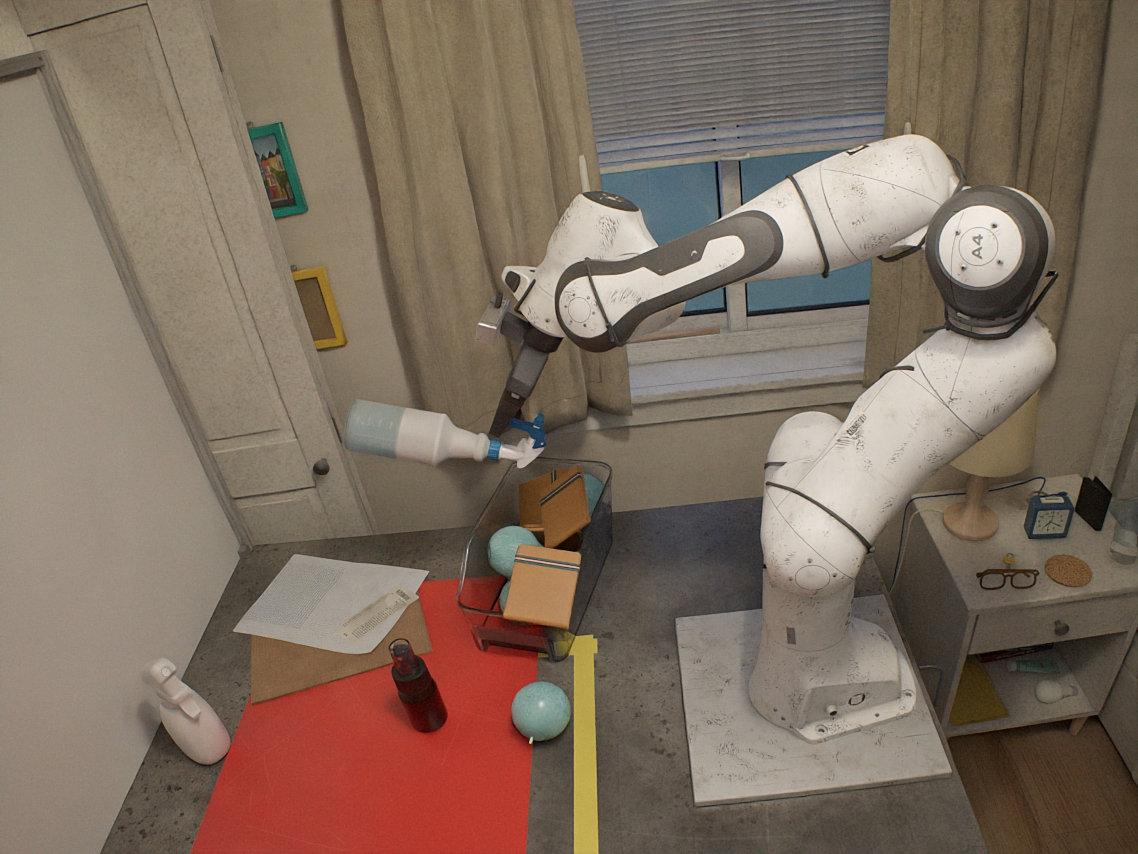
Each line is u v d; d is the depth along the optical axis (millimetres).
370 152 1449
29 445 955
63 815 918
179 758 1098
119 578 1113
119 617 1100
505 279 1018
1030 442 1525
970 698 1856
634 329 840
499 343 1581
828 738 970
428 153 1346
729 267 759
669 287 789
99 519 1083
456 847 934
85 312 1092
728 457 1834
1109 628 1593
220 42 1204
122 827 1004
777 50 1385
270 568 1452
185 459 1336
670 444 1816
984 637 1603
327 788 1028
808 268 768
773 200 749
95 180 1103
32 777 879
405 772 1038
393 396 1755
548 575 1121
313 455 1604
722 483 1876
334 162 1460
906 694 1005
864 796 912
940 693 1772
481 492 1901
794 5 1338
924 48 1233
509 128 1347
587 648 1189
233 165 1269
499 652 1204
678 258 777
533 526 1275
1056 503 1622
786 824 900
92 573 1053
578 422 1770
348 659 1224
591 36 1376
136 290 1196
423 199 1361
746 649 1123
